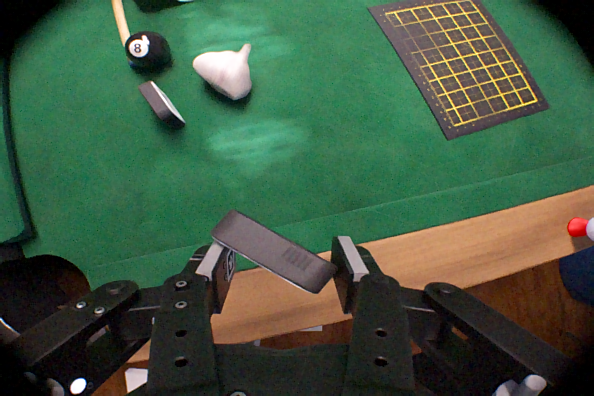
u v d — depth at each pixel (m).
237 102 0.346
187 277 0.088
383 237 0.314
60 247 0.330
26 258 0.327
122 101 0.338
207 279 0.097
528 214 0.324
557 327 1.203
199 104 0.343
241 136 0.346
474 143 0.363
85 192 0.333
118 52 0.338
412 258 0.315
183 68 0.343
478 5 0.367
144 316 0.082
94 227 0.333
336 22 0.356
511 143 0.367
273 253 0.108
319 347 0.065
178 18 0.343
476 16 0.366
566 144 0.373
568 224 0.326
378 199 0.354
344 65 0.355
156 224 0.338
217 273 0.098
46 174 0.330
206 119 0.344
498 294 1.184
